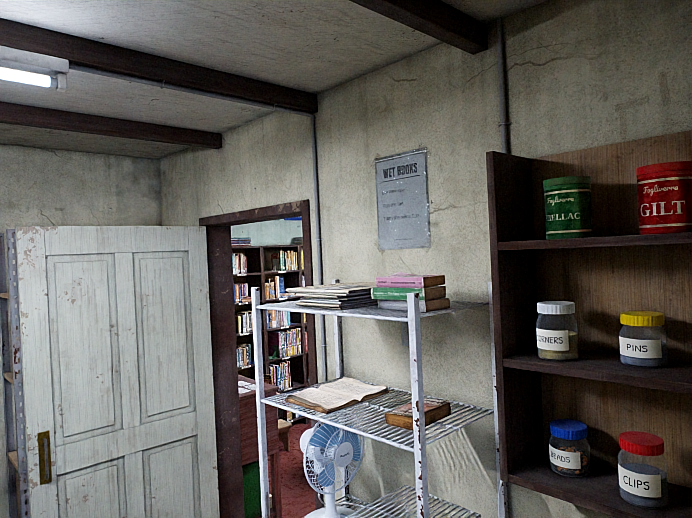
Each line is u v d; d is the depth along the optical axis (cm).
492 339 140.5
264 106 179.9
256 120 226.5
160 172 304.2
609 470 118.7
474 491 149.5
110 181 285.8
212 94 165.5
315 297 148.6
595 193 120.7
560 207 112.4
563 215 112.1
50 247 213.9
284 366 515.7
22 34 126.9
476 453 148.5
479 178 144.3
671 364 106.0
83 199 275.7
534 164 131.5
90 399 223.1
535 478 116.4
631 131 115.0
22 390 226.2
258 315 164.0
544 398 131.9
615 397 119.1
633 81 114.3
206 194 263.2
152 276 242.9
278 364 514.3
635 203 114.4
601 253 120.2
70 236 219.2
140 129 221.5
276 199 217.5
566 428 117.5
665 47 109.5
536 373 130.8
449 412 139.5
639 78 113.4
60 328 216.0
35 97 183.5
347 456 161.5
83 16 125.2
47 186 263.8
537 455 129.0
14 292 225.1
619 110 116.7
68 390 217.4
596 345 121.8
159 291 245.0
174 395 248.5
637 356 104.3
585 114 122.3
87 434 222.5
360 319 182.3
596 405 122.4
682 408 109.2
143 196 298.7
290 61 160.6
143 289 239.9
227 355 273.2
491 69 140.2
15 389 224.3
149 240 242.0
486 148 142.3
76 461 218.3
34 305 209.4
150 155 293.2
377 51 155.8
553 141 128.2
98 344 225.9
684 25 106.8
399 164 165.7
